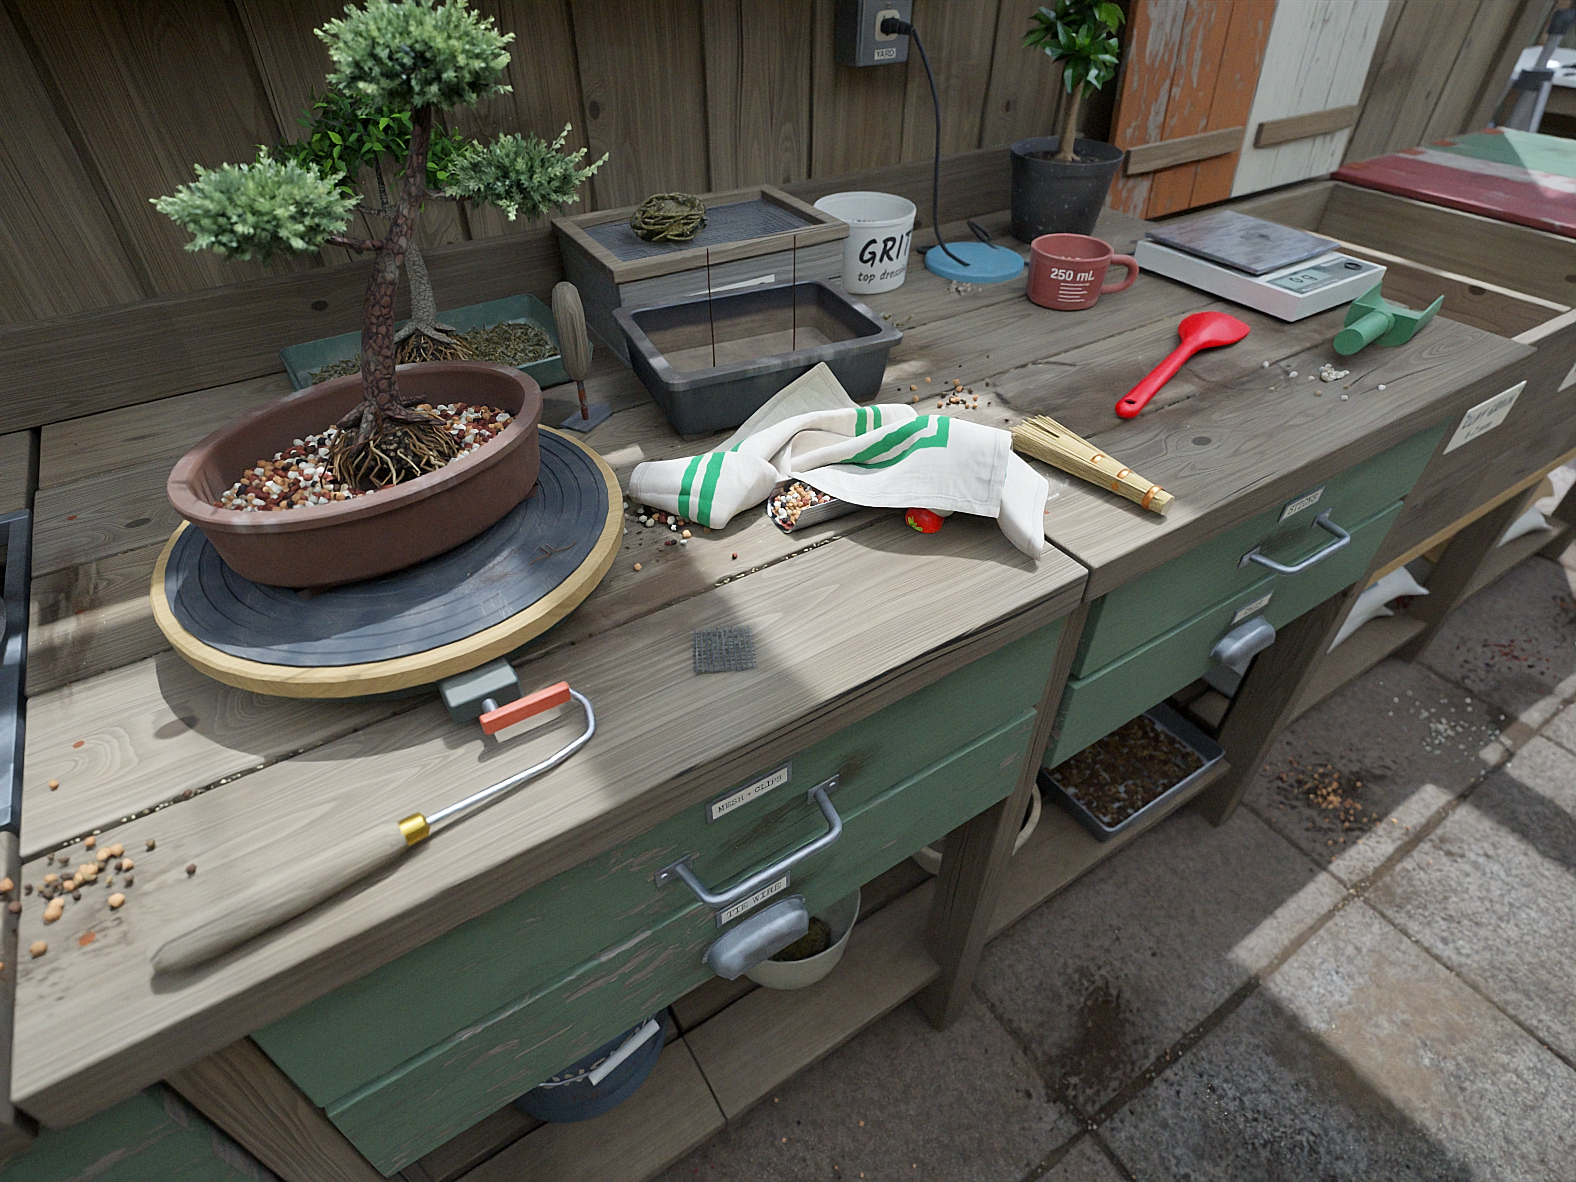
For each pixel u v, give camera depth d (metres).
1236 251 0.958
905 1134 1.085
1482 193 1.444
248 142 0.751
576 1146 0.943
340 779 0.457
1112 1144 1.077
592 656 0.529
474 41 0.469
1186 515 0.644
